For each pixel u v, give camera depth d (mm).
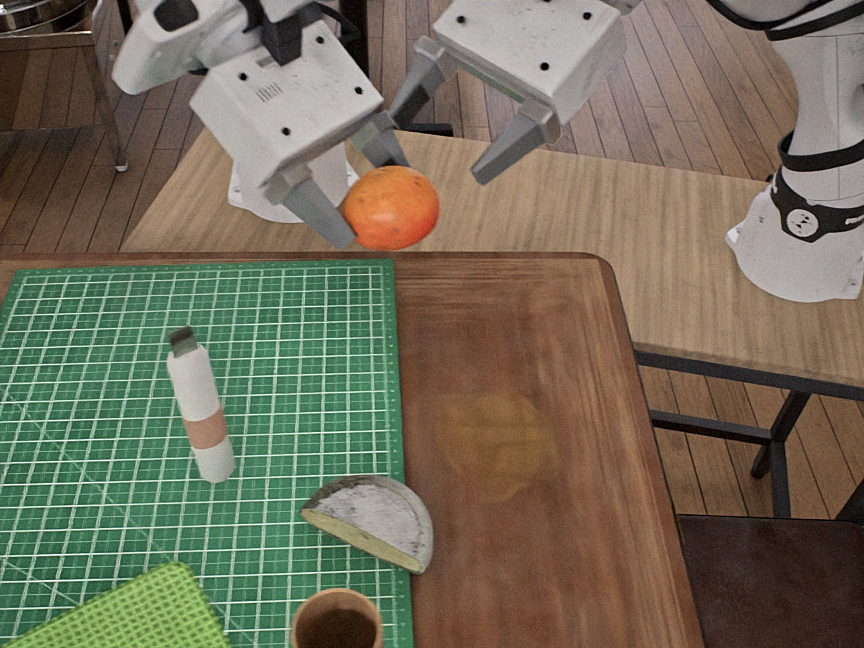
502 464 820
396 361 903
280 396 868
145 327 930
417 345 925
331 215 568
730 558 1081
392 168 582
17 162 2410
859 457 1750
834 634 1010
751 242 1092
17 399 858
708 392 1866
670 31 3023
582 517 781
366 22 2227
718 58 2896
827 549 1094
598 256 1032
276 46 555
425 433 844
